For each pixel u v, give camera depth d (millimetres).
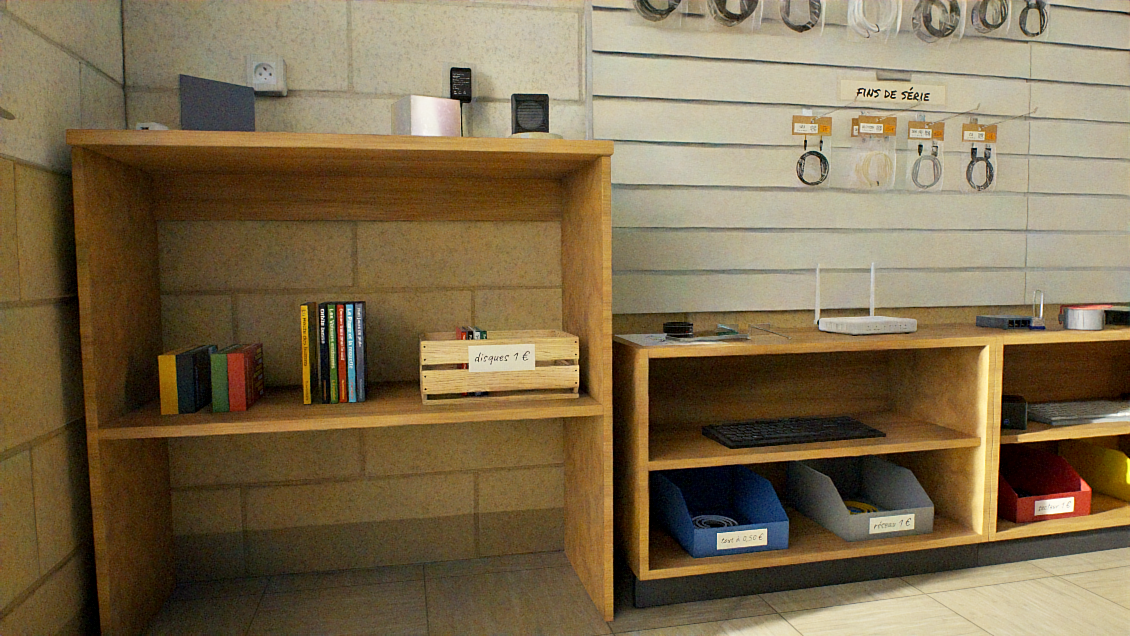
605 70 1709
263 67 1528
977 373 1620
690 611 1467
